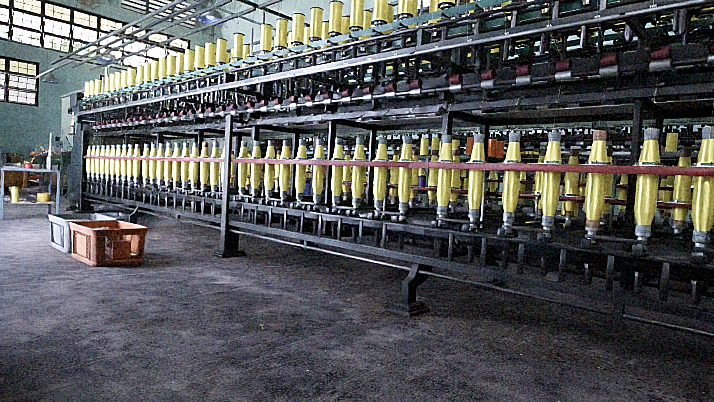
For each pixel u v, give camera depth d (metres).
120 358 1.520
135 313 2.000
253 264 3.252
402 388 1.421
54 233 3.431
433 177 3.151
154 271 2.843
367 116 2.698
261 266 3.197
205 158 3.712
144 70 4.395
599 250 1.715
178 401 1.260
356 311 2.231
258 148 3.296
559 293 2.900
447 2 2.089
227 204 3.460
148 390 1.312
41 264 2.851
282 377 1.449
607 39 2.314
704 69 2.260
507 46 2.123
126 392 1.293
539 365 1.676
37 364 1.438
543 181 1.874
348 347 1.744
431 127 3.077
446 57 2.350
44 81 13.545
